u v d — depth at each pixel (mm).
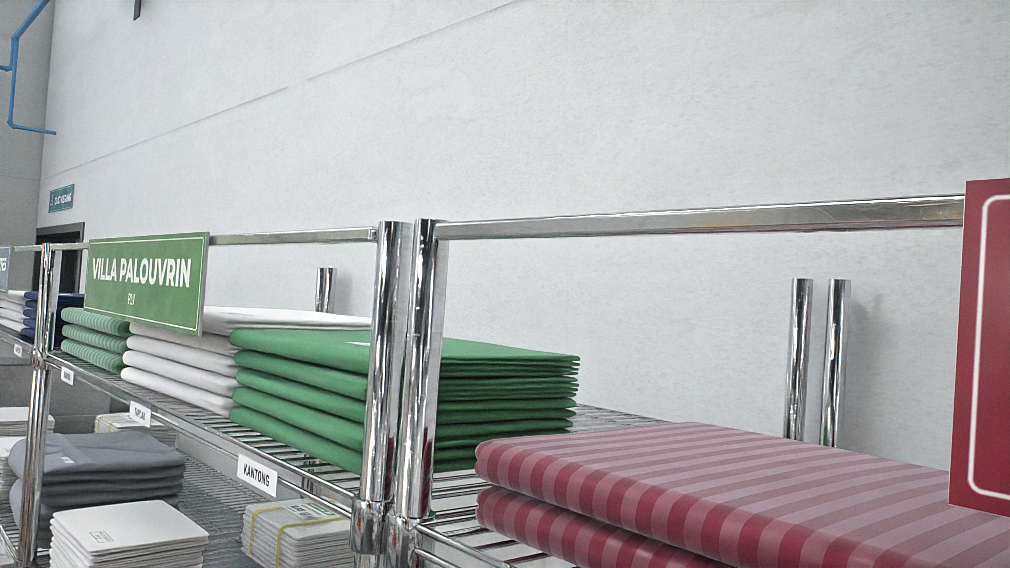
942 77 866
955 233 845
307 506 1627
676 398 1108
